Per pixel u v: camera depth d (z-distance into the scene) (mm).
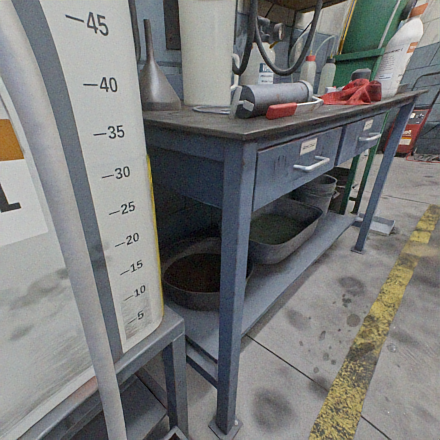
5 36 180
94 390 478
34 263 354
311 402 956
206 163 600
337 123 774
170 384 693
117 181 404
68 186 228
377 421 928
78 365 459
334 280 1536
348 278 1554
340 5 1918
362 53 1677
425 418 961
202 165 610
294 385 1004
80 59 324
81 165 357
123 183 413
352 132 905
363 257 1743
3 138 294
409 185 2962
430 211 2369
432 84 3958
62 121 326
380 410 955
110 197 404
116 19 342
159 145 616
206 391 980
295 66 1028
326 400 964
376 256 1755
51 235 358
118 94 367
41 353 403
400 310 1346
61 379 444
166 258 1190
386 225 2132
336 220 1709
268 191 600
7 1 181
